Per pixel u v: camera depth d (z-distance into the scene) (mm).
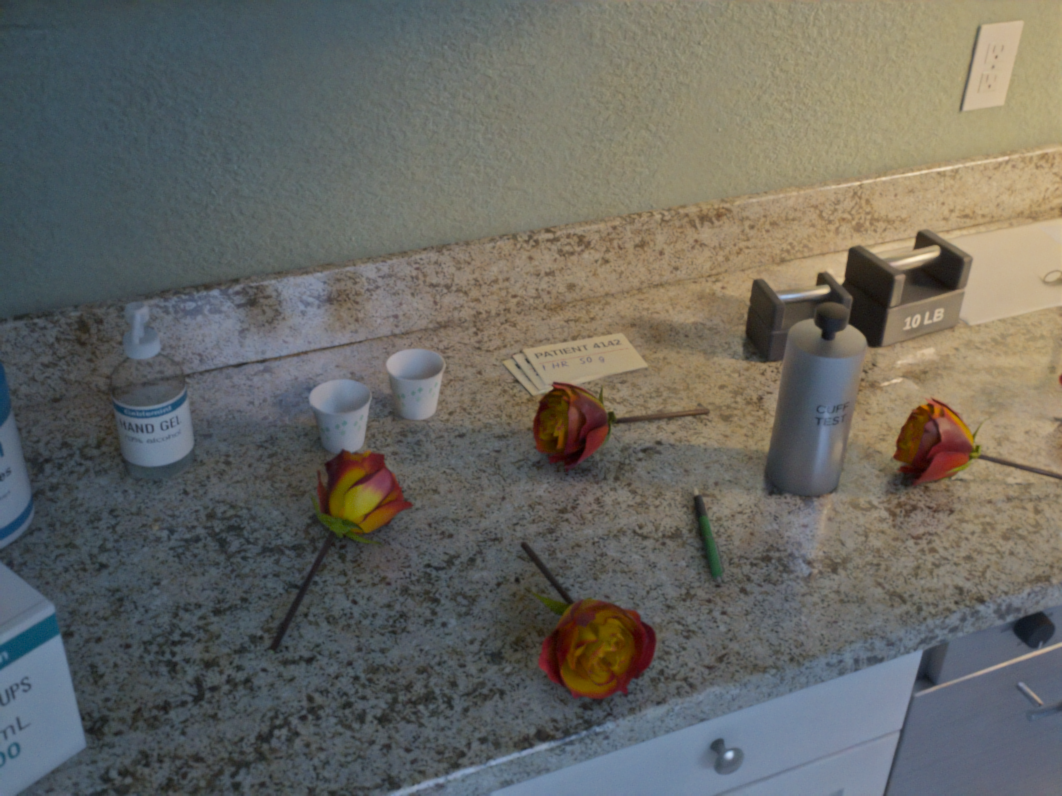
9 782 948
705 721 1091
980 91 1715
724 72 1540
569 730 1032
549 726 1035
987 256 1745
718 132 1582
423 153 1432
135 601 1134
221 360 1439
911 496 1302
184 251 1377
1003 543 1247
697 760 1178
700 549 1222
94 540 1198
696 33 1495
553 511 1260
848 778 1307
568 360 1475
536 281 1560
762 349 1503
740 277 1669
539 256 1543
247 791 971
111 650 1084
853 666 1138
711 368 1486
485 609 1143
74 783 971
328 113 1361
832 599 1172
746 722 1179
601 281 1601
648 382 1456
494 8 1376
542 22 1408
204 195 1353
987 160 1767
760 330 1502
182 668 1071
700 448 1356
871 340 1544
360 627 1118
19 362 1342
